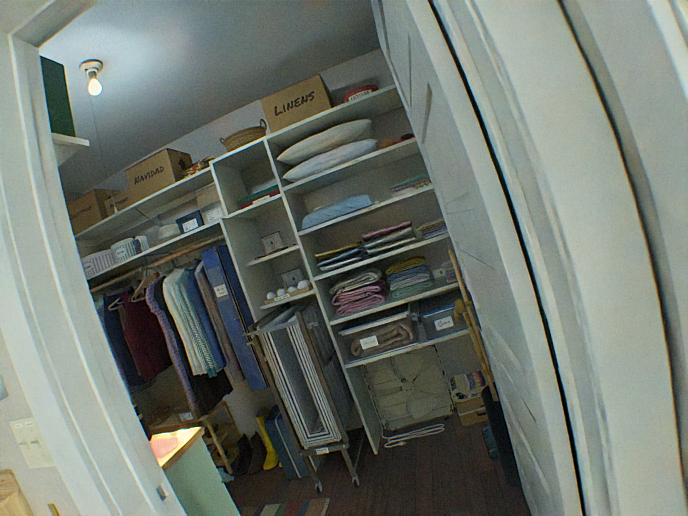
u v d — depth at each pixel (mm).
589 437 491
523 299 585
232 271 2179
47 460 610
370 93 2056
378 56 2410
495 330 1040
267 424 2192
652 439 408
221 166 2364
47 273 634
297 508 1892
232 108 2557
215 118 2611
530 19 393
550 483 692
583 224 406
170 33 1504
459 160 669
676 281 343
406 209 2473
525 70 401
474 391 2180
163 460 909
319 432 1988
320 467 2099
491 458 1760
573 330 460
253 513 1939
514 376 841
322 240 2582
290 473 2200
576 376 494
